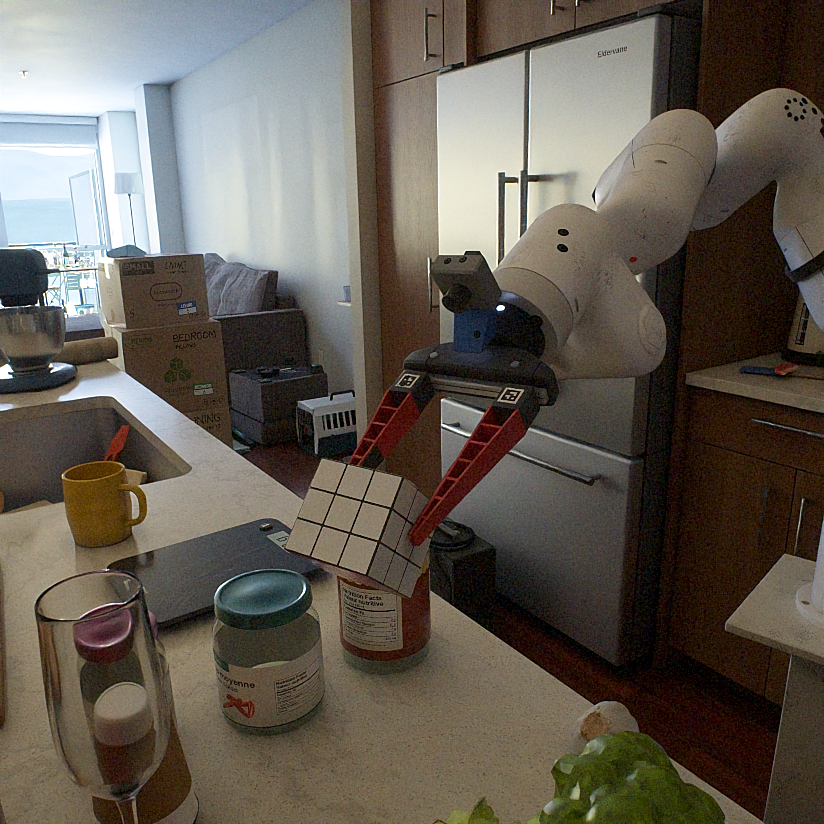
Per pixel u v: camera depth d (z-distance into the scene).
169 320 3.347
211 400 3.456
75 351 2.035
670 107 1.603
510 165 1.977
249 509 1.005
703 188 0.677
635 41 1.576
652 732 1.825
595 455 1.899
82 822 0.479
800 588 0.829
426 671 0.639
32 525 0.963
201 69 5.968
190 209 6.812
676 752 1.753
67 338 5.702
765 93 0.720
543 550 2.142
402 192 2.741
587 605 2.023
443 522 2.348
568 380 1.935
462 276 0.440
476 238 2.153
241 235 5.833
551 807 0.344
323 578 0.809
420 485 2.999
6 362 1.245
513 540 2.255
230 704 0.558
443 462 2.509
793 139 0.711
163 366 3.293
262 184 5.314
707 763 1.713
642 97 1.588
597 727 0.509
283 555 0.827
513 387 0.447
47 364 1.821
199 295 3.423
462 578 2.179
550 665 2.114
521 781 0.510
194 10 4.332
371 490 0.387
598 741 0.382
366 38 2.741
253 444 4.213
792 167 0.726
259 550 0.840
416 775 0.518
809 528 1.617
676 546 1.945
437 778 0.515
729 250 1.794
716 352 1.856
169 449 1.293
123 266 3.160
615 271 0.543
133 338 3.194
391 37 2.627
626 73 1.611
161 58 5.594
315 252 4.782
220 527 0.948
